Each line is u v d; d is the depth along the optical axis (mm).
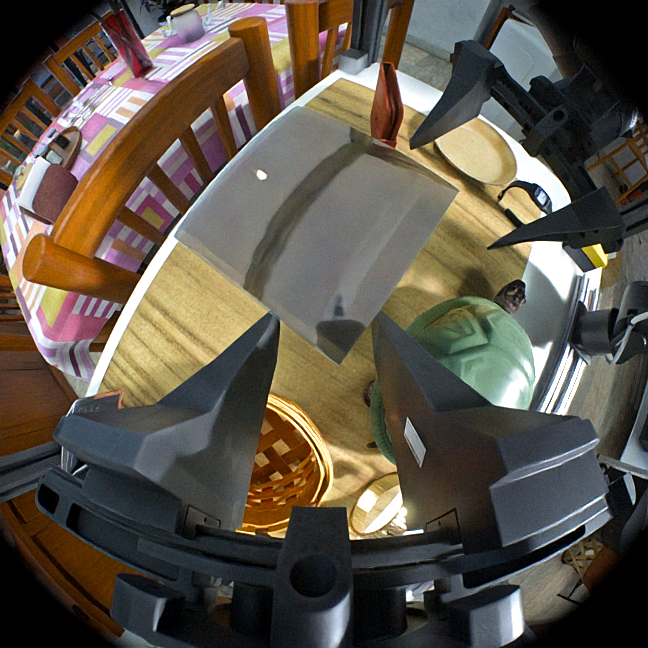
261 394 86
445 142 297
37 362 1038
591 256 247
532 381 159
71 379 1169
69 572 319
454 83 100
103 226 251
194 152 336
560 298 281
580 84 55
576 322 252
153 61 521
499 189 295
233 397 65
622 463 803
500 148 290
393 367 78
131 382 273
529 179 300
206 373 66
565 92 65
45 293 436
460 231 288
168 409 52
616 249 87
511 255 285
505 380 150
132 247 559
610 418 1102
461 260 285
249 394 76
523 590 953
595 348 218
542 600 899
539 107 83
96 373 276
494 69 83
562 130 81
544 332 277
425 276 283
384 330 85
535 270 285
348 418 269
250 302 281
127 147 213
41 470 168
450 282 282
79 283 241
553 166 108
